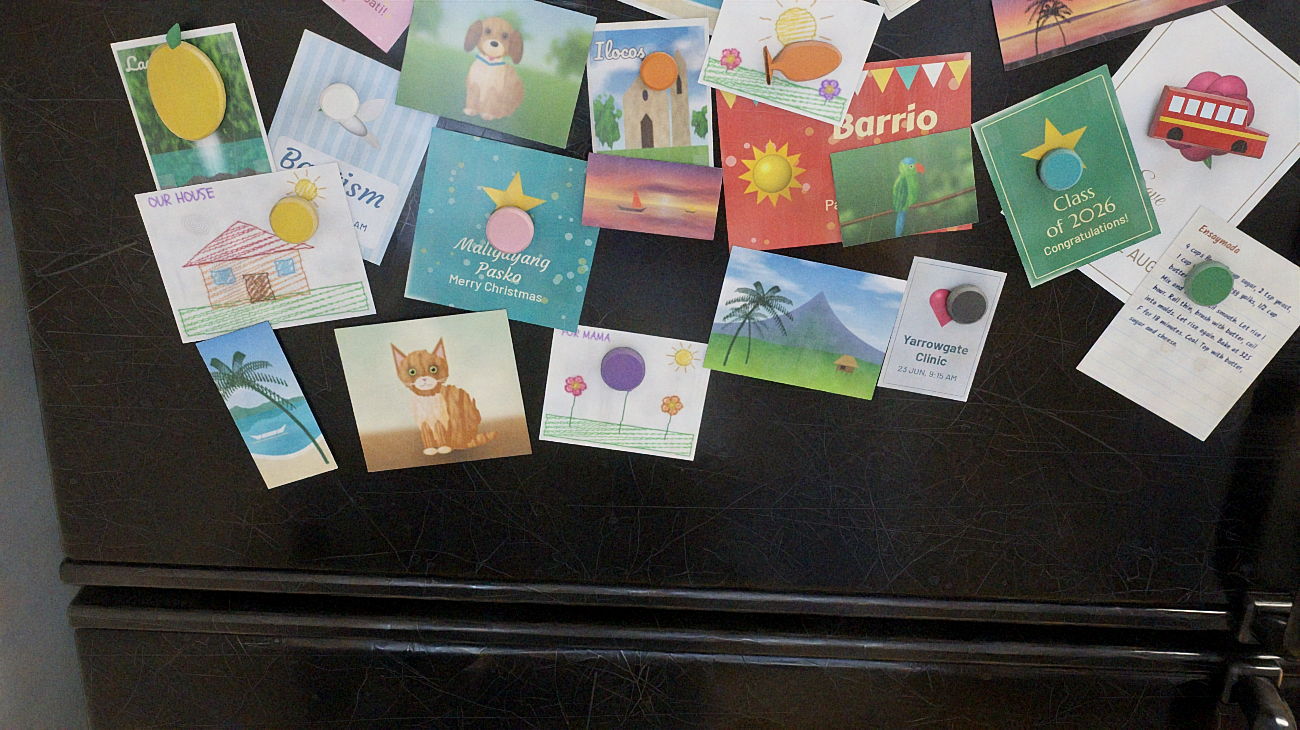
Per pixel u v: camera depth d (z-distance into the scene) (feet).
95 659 2.478
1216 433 2.300
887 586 2.424
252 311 2.190
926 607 2.441
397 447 2.292
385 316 2.202
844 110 2.057
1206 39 2.023
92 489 2.331
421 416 2.268
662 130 2.071
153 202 2.113
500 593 2.422
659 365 2.239
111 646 2.467
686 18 2.006
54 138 2.077
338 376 2.246
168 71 2.004
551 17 1.995
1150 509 2.361
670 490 2.339
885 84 2.049
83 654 2.477
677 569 2.406
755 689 2.515
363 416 2.267
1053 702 2.532
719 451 2.308
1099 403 2.275
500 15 1.994
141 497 2.339
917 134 2.081
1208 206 2.132
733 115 2.067
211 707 2.525
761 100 2.051
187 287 2.172
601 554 2.392
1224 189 2.120
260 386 2.241
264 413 2.261
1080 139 2.083
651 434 2.292
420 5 1.987
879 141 2.085
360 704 2.524
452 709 2.530
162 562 2.397
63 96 2.050
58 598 3.261
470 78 2.032
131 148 2.084
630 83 2.041
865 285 2.178
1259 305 2.199
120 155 2.088
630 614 2.511
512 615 2.487
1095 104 2.061
